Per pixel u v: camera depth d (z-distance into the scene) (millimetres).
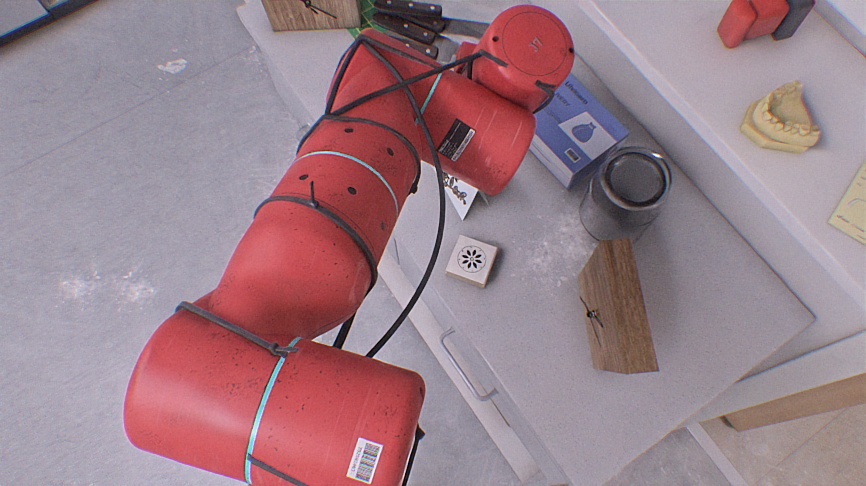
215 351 420
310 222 484
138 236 2031
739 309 1027
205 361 415
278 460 406
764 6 676
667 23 727
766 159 668
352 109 598
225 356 419
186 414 406
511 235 1068
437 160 616
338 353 444
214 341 425
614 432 961
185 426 408
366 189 533
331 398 411
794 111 670
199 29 2304
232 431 405
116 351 1906
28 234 2032
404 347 1914
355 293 500
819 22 728
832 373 1045
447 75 690
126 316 1942
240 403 406
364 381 423
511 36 688
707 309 1026
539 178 1105
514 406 996
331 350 446
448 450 1814
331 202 505
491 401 1747
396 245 1213
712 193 1081
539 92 696
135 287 1974
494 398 1189
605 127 1068
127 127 2166
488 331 1013
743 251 1060
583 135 1063
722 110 688
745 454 1814
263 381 412
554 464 974
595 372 991
